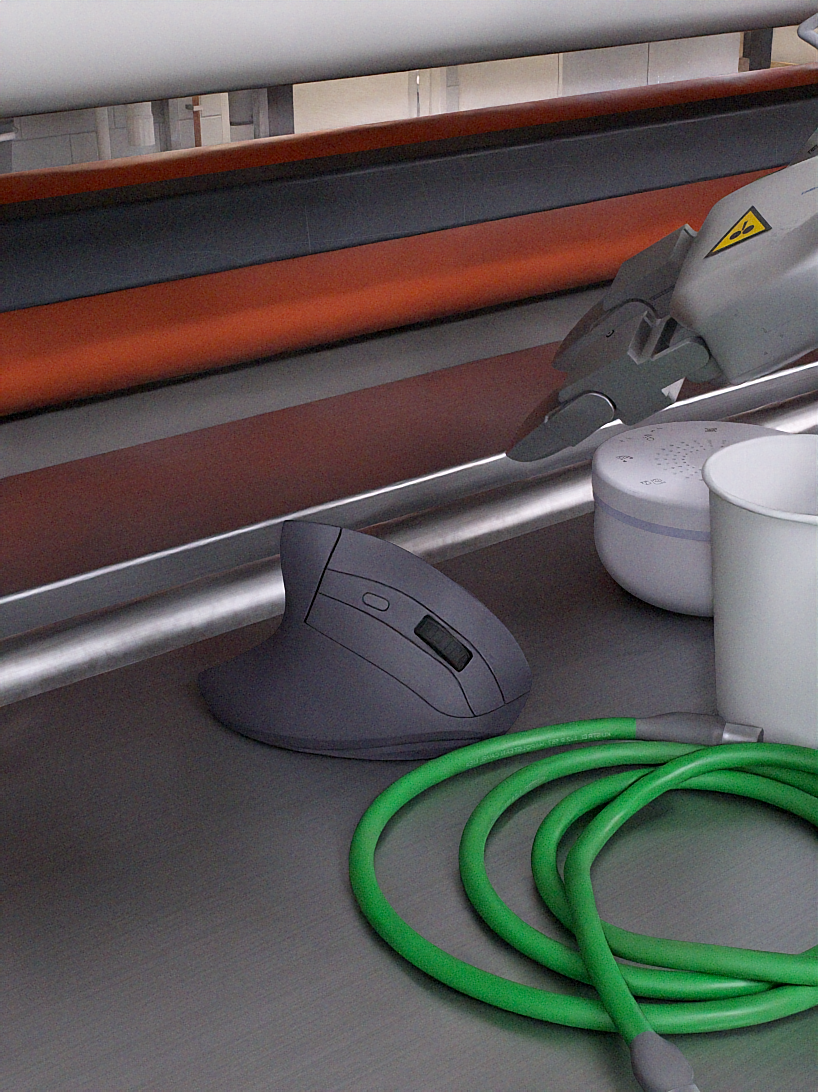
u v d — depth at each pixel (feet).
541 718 1.931
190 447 2.745
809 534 1.708
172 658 2.086
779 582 1.748
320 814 1.749
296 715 1.842
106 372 2.796
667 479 2.140
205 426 2.974
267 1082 1.375
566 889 1.551
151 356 2.828
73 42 1.735
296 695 1.841
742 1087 1.361
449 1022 1.441
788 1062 1.388
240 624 2.283
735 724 1.837
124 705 1.975
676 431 2.310
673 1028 1.409
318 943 1.546
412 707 1.814
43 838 1.715
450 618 1.826
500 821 1.732
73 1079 1.382
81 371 2.754
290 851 1.687
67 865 1.670
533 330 3.434
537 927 1.564
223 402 3.020
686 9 2.295
